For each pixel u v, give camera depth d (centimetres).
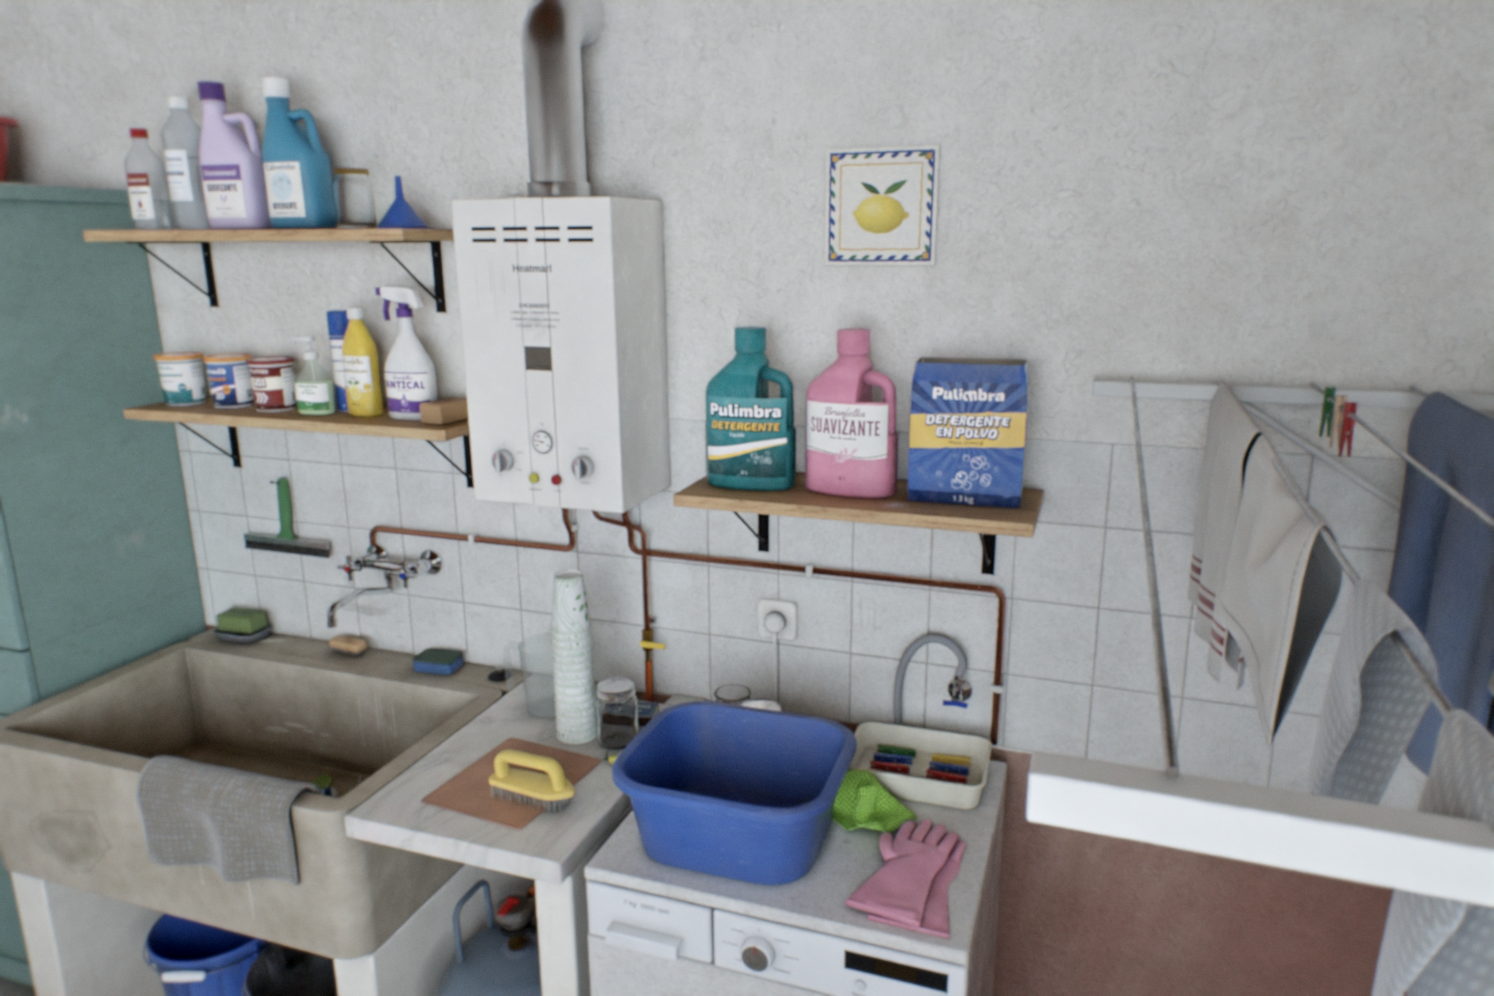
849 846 163.5
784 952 149.3
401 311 203.0
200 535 253.5
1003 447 165.4
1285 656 83.2
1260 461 107.6
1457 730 47.2
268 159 200.8
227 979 223.7
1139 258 165.6
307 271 222.8
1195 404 168.1
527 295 180.6
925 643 190.4
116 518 234.4
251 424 212.5
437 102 202.0
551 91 176.5
